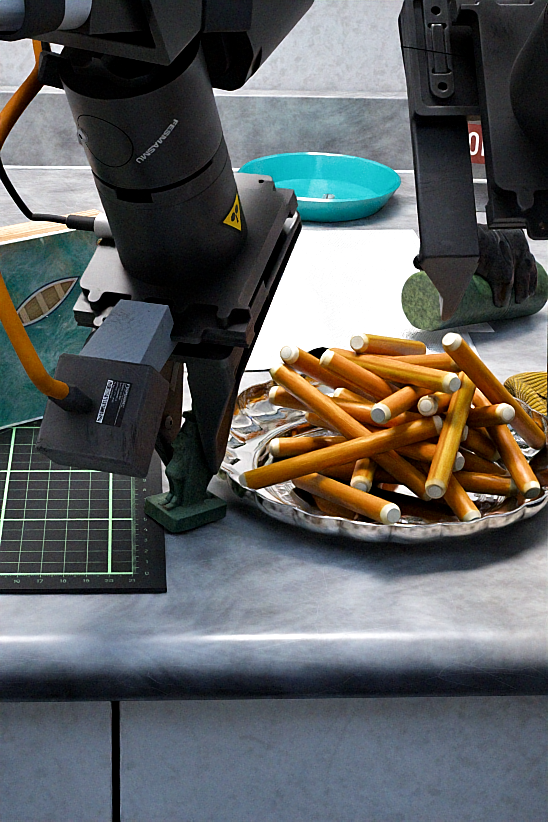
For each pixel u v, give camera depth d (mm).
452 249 605
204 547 783
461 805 777
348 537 772
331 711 750
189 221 704
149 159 676
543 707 758
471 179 612
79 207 1229
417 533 762
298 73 1319
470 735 761
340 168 1297
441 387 792
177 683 712
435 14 626
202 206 702
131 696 715
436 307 990
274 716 749
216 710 746
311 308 1018
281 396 840
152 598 741
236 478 830
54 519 796
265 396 901
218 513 804
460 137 616
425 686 722
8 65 1300
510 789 775
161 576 752
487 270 1011
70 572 753
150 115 660
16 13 574
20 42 1293
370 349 851
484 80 597
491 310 1018
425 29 618
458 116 612
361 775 766
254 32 693
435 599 748
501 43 601
